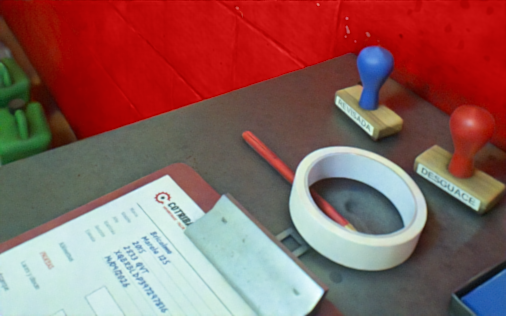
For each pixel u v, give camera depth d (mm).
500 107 522
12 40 2388
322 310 377
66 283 390
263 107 574
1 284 388
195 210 449
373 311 381
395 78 624
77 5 1562
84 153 509
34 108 1660
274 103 580
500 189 458
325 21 704
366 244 396
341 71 634
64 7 1675
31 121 1608
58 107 1990
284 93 595
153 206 451
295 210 433
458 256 422
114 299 380
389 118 534
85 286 388
